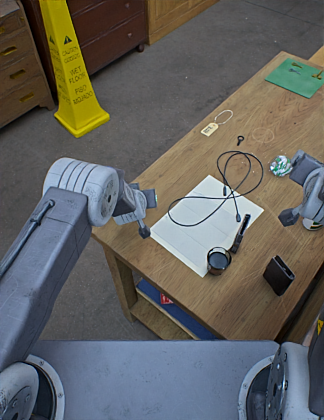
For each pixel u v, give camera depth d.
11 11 2.032
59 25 1.969
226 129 1.250
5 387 0.335
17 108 2.410
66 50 2.085
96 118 2.513
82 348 0.498
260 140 1.215
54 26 1.955
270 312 0.864
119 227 1.016
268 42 3.163
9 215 2.099
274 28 3.303
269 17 3.425
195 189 1.092
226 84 2.812
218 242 0.981
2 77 2.203
